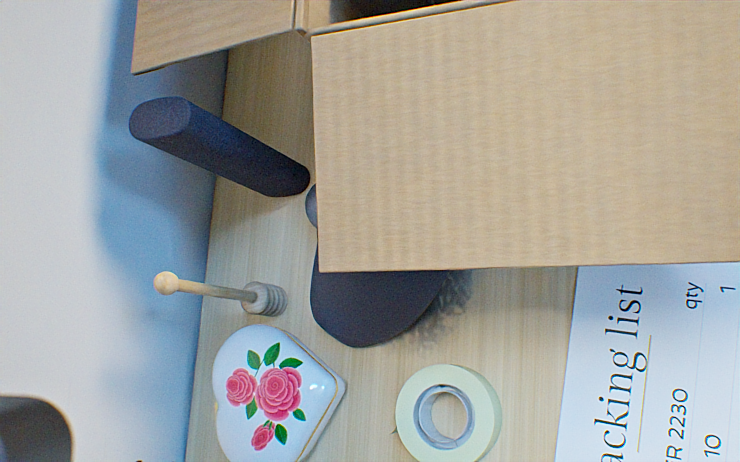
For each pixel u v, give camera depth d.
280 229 0.452
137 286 0.416
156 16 0.345
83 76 0.379
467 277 0.396
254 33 0.306
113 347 0.397
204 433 0.446
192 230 0.464
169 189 0.443
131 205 0.412
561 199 0.254
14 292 0.338
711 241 0.234
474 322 0.390
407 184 0.278
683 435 0.337
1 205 0.332
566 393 0.362
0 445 0.111
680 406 0.340
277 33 0.299
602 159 0.248
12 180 0.337
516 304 0.382
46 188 0.356
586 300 0.366
